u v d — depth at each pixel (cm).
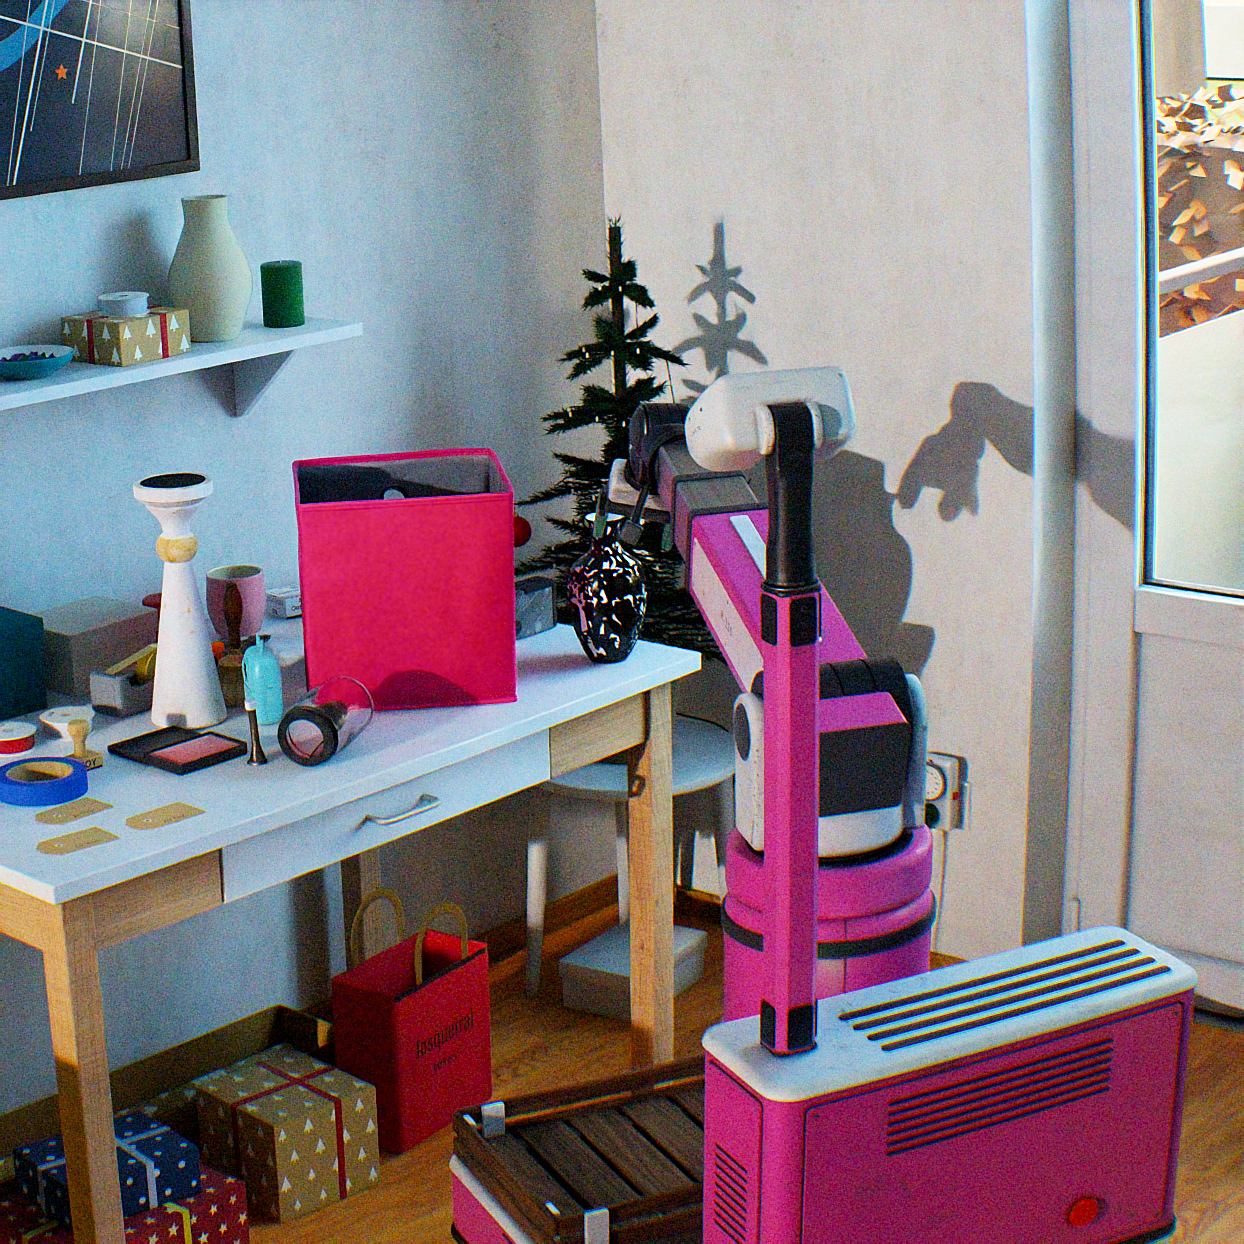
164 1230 322.7
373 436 407.2
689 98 423.5
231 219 385.1
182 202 369.1
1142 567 383.2
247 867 302.1
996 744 392.8
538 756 335.2
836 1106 226.7
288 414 395.0
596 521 337.2
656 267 433.6
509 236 425.0
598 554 346.9
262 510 392.7
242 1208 333.5
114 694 337.4
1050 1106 234.7
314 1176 344.9
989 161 381.5
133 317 357.0
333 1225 340.6
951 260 389.0
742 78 414.7
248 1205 347.5
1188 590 377.6
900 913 256.5
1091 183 379.3
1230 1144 334.4
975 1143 232.5
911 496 400.1
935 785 394.6
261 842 303.4
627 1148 303.8
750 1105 229.7
